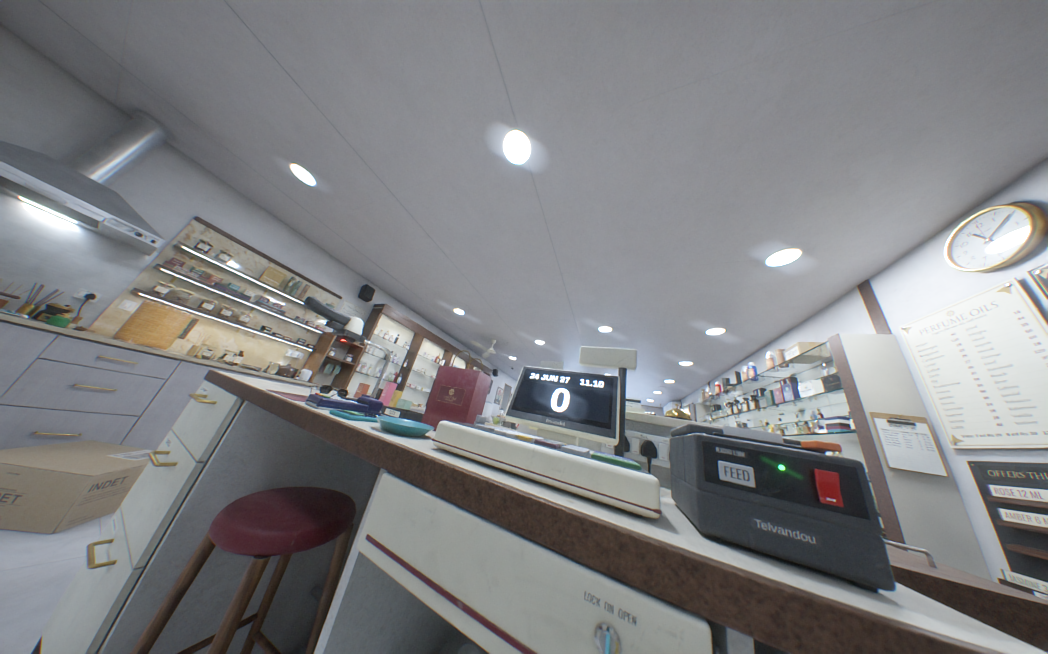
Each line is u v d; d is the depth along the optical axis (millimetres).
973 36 689
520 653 197
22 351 1149
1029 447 883
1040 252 891
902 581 437
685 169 1235
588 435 480
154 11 1049
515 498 255
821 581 183
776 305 2043
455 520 266
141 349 1481
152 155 1714
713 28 805
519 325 3720
